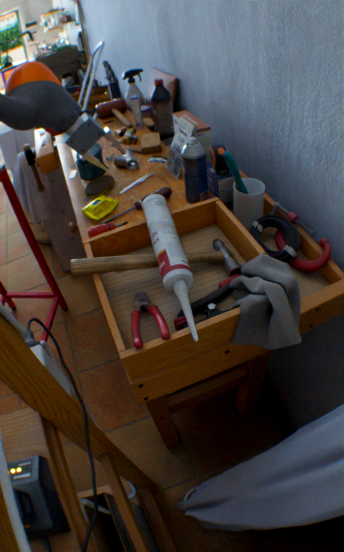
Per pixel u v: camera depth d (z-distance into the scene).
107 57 2.050
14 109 0.588
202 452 1.236
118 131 1.157
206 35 0.794
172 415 1.358
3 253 2.181
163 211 0.644
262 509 0.440
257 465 0.528
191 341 0.531
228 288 0.617
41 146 1.247
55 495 0.375
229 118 0.916
